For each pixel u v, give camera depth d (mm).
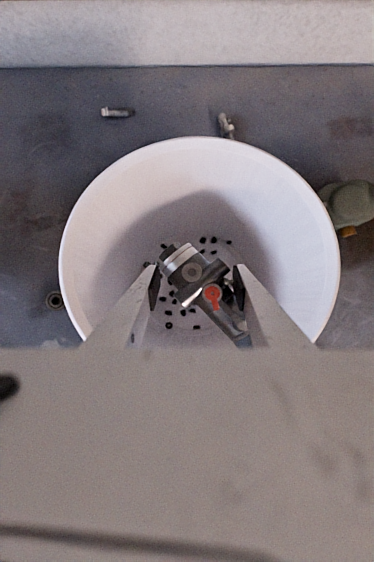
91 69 582
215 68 578
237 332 152
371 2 467
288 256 360
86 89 578
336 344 524
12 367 57
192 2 469
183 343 448
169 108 572
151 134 567
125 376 54
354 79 572
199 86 575
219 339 454
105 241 353
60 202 557
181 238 544
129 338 98
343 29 513
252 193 346
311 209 283
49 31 520
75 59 579
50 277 543
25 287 542
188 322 528
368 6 473
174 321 529
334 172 554
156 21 501
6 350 62
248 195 355
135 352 60
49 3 472
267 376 53
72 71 582
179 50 557
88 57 574
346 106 566
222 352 60
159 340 416
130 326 103
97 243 333
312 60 577
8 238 551
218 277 142
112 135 568
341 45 544
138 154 287
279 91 571
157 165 308
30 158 566
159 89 576
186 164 318
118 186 305
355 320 527
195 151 296
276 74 575
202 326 527
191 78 577
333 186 477
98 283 342
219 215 447
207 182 357
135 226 410
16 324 536
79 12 486
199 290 141
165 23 504
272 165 286
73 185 559
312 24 504
